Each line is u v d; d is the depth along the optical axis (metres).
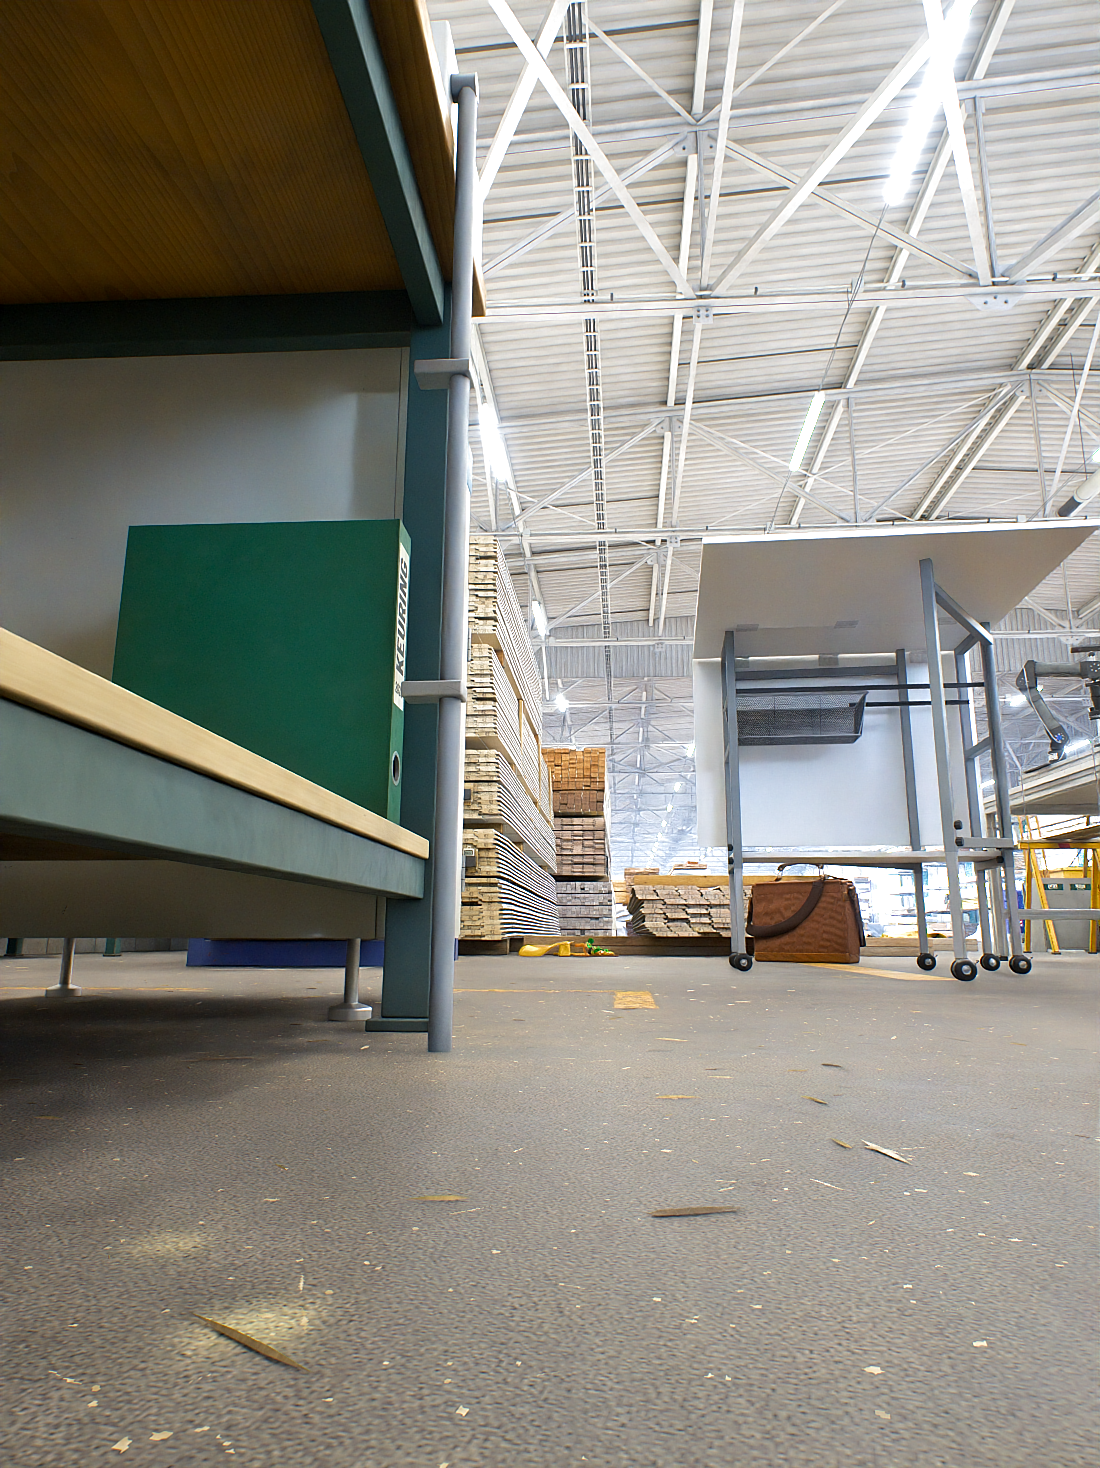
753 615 2.674
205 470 1.168
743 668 3.078
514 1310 0.234
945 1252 0.278
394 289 1.121
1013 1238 0.292
